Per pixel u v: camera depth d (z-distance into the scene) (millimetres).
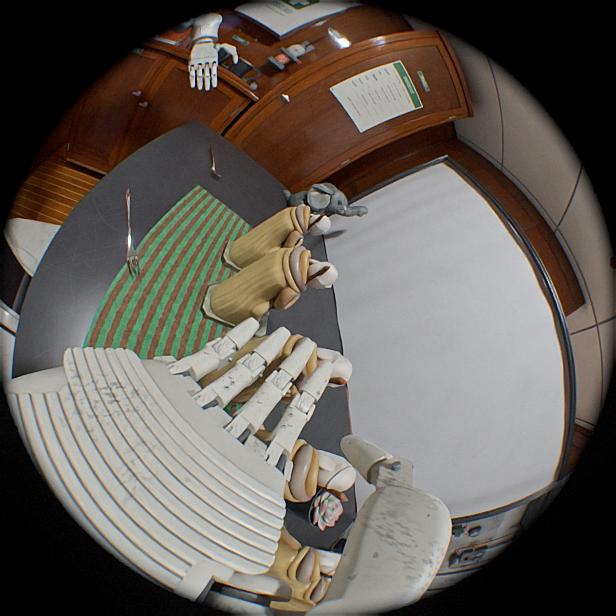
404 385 473
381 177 1086
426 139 780
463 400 340
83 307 112
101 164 320
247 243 305
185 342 229
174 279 239
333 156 718
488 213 374
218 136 420
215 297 259
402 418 438
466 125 453
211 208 337
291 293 214
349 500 375
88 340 110
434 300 478
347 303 689
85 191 336
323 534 238
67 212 259
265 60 304
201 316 265
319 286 224
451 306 440
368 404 519
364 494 392
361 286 673
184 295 248
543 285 219
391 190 679
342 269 747
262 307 246
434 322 467
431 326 470
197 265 281
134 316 174
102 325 132
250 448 53
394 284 587
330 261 798
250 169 526
